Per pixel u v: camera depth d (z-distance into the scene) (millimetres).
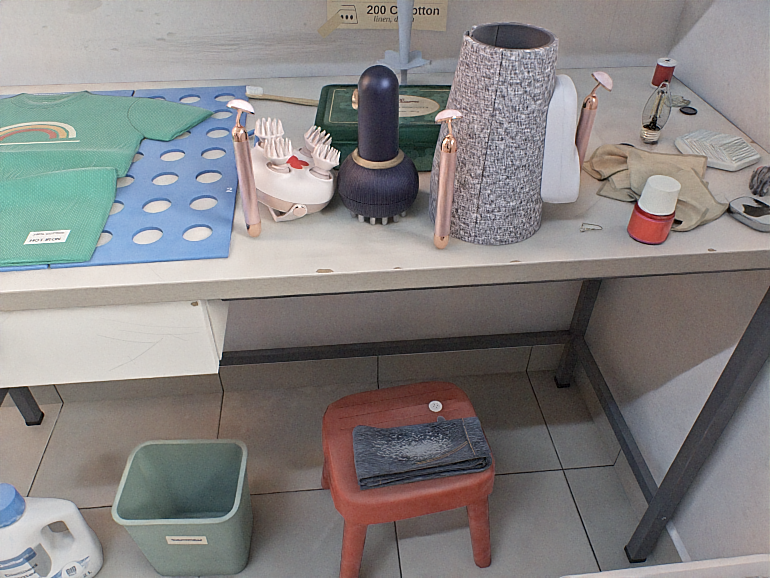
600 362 1461
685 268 676
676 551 1152
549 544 1256
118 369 708
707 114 939
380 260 652
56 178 727
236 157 614
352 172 670
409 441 1058
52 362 691
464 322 1494
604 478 1374
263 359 1413
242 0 977
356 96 637
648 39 1081
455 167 601
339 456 1067
